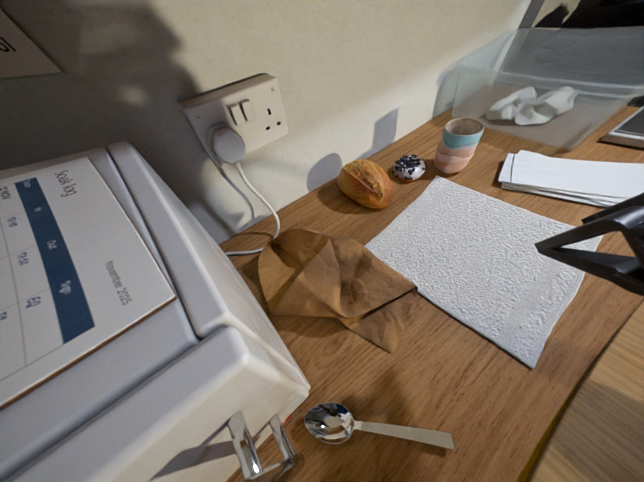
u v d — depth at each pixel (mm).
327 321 404
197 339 139
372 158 674
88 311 146
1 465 114
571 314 385
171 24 308
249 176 479
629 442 457
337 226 532
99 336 136
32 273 166
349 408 331
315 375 357
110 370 129
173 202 252
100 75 299
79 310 147
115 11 283
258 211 545
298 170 547
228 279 241
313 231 491
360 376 352
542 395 329
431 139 701
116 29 289
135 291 151
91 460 110
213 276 173
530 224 485
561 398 327
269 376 161
